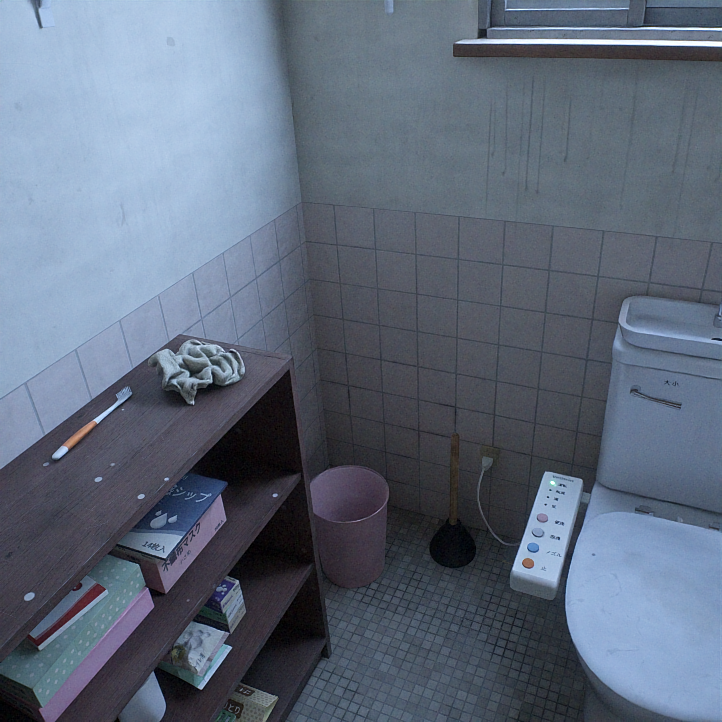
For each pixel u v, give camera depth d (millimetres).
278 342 1726
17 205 958
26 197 970
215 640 1267
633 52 1180
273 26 1461
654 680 1088
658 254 1407
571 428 1712
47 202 1006
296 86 1557
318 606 1573
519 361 1678
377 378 1896
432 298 1692
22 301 996
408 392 1875
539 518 1424
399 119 1496
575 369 1624
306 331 1857
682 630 1163
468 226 1556
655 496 1494
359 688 1599
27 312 1007
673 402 1323
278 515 1460
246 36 1380
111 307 1168
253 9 1385
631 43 1182
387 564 1928
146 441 1031
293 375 1245
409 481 2046
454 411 1841
